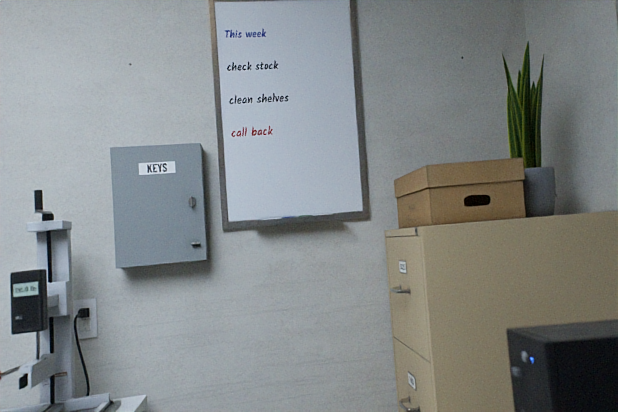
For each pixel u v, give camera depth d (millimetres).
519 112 1775
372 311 2021
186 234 1881
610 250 1613
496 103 2124
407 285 1742
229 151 1979
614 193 1692
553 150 2000
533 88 1856
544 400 1124
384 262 2037
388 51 2085
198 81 1993
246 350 1959
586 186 1823
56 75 1938
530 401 1182
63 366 1731
